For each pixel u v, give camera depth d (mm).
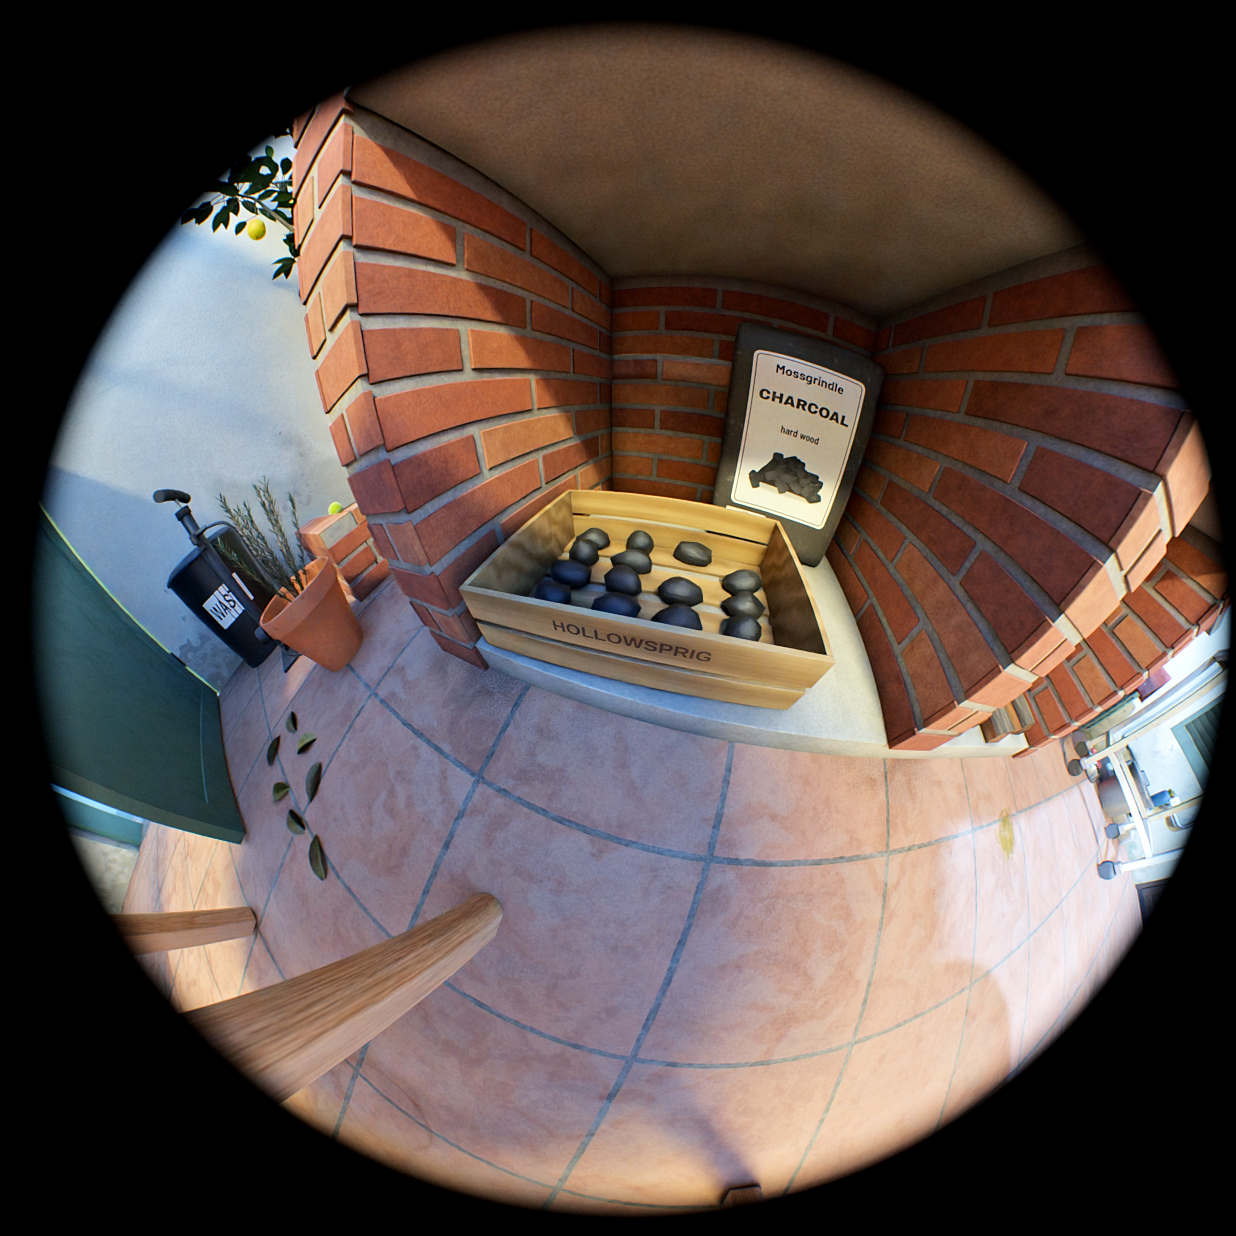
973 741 163
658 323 338
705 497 649
